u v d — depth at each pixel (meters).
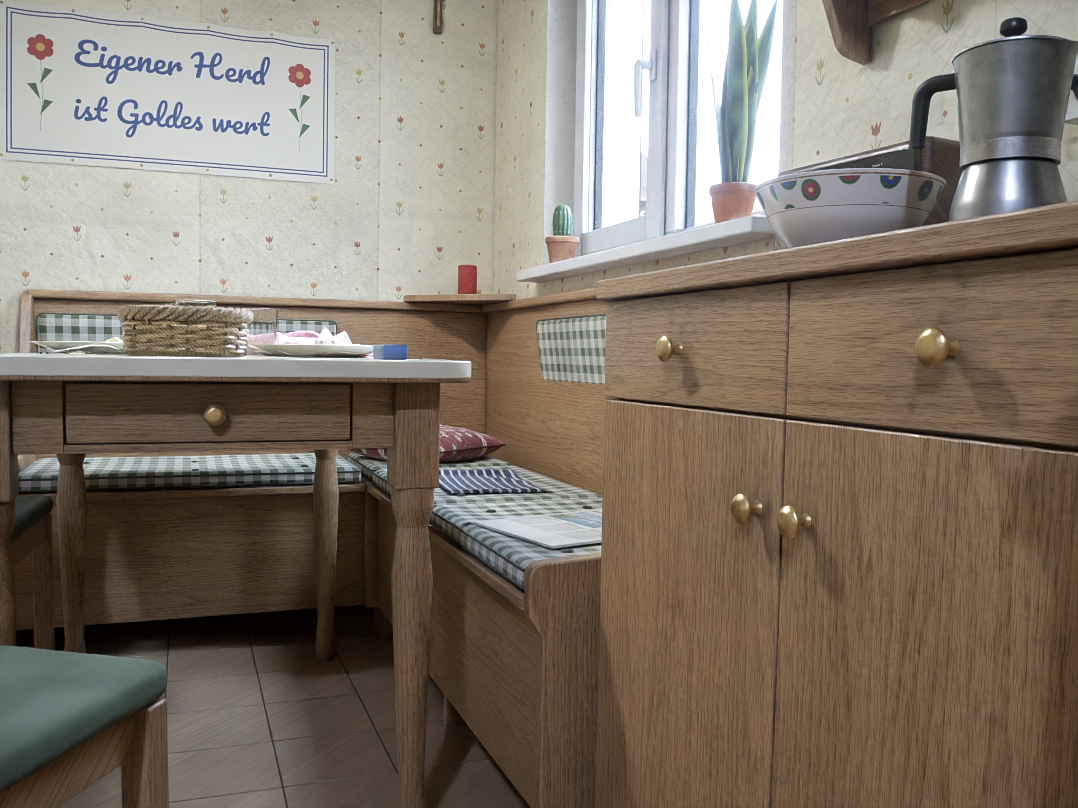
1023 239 0.591
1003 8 1.115
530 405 2.609
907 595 0.711
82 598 2.056
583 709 1.297
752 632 0.908
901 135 1.282
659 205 2.105
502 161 2.908
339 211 2.816
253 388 1.268
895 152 1.089
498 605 1.479
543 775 1.282
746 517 0.880
